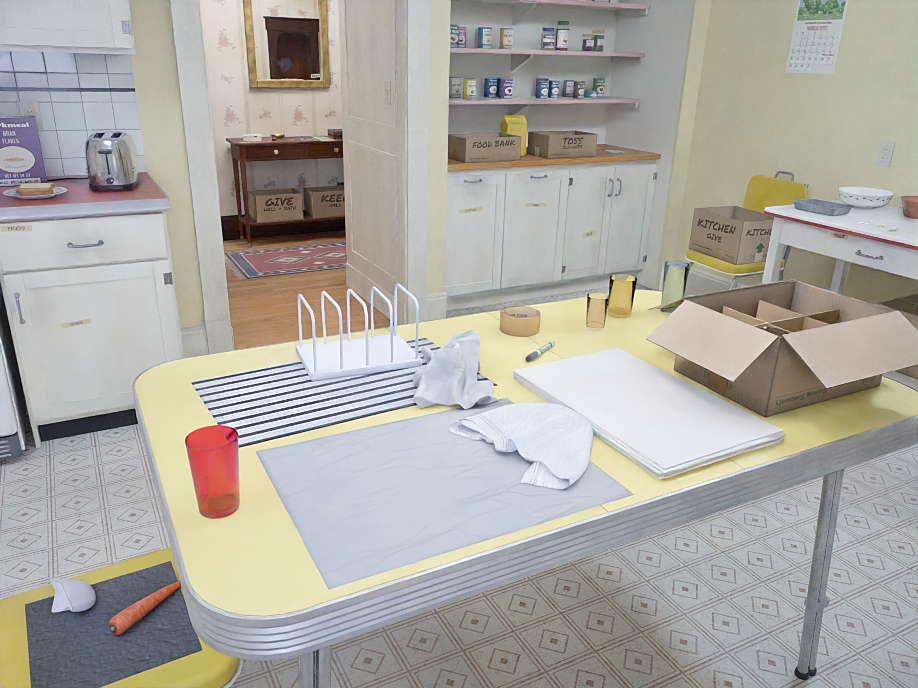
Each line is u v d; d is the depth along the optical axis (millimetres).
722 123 4304
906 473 2764
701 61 4360
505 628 1967
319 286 4739
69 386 2726
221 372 1613
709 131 4397
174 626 1325
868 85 3514
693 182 4568
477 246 4238
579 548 1143
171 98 3116
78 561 2179
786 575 2200
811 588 1745
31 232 2494
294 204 5653
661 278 4785
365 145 4139
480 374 1633
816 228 3184
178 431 1363
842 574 2211
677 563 2237
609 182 4515
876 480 2712
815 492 2625
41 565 2160
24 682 1206
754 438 1350
